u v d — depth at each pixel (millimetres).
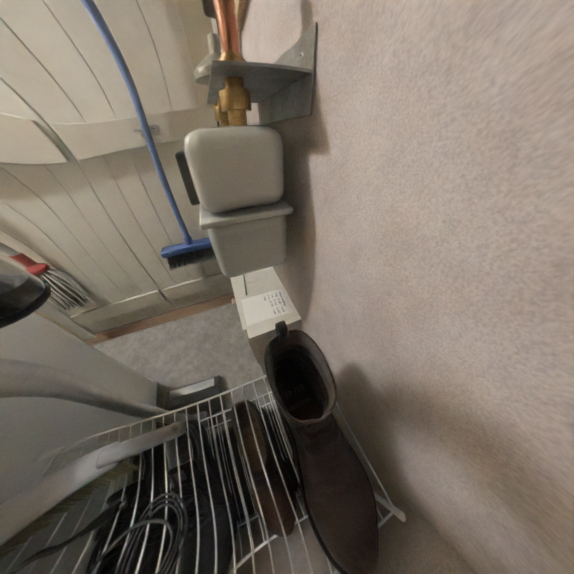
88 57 308
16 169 360
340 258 230
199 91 432
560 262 57
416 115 93
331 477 182
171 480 253
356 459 209
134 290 787
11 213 401
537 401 72
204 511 240
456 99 71
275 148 213
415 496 186
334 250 238
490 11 57
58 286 535
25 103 316
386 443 233
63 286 542
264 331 457
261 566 241
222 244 271
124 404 285
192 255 739
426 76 78
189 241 698
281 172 241
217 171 203
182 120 457
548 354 65
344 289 241
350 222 191
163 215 637
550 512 81
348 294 235
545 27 51
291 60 177
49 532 232
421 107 88
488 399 94
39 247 477
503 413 86
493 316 87
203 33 345
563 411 66
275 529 241
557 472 73
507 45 55
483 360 96
